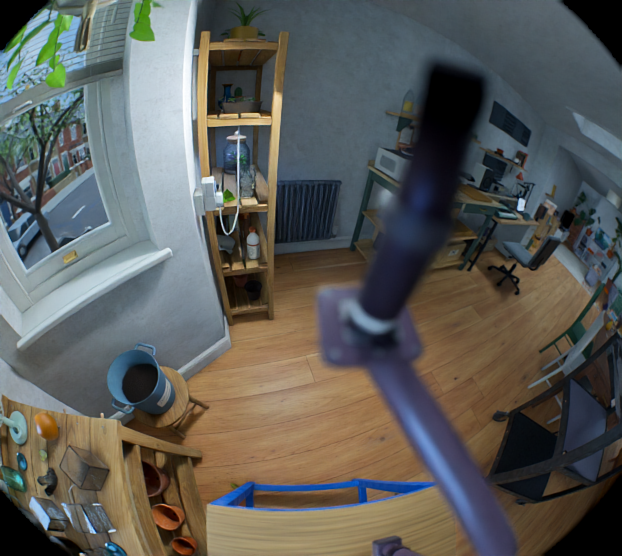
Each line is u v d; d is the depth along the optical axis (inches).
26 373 13.48
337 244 90.53
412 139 2.55
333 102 53.32
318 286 74.92
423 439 3.42
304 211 74.49
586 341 28.38
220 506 10.65
